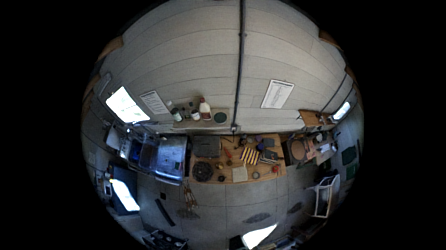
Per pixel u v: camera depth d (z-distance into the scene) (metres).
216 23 0.194
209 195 1.422
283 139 1.156
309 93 0.474
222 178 0.849
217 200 1.363
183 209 1.203
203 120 0.649
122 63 0.195
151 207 1.058
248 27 0.204
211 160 0.970
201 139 0.900
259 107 0.690
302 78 0.382
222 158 0.979
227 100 0.631
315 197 0.885
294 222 0.681
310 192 1.057
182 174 0.878
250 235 0.782
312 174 1.324
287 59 0.307
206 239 0.750
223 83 0.504
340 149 0.724
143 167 0.914
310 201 0.889
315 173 1.306
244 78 0.468
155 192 1.331
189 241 0.637
